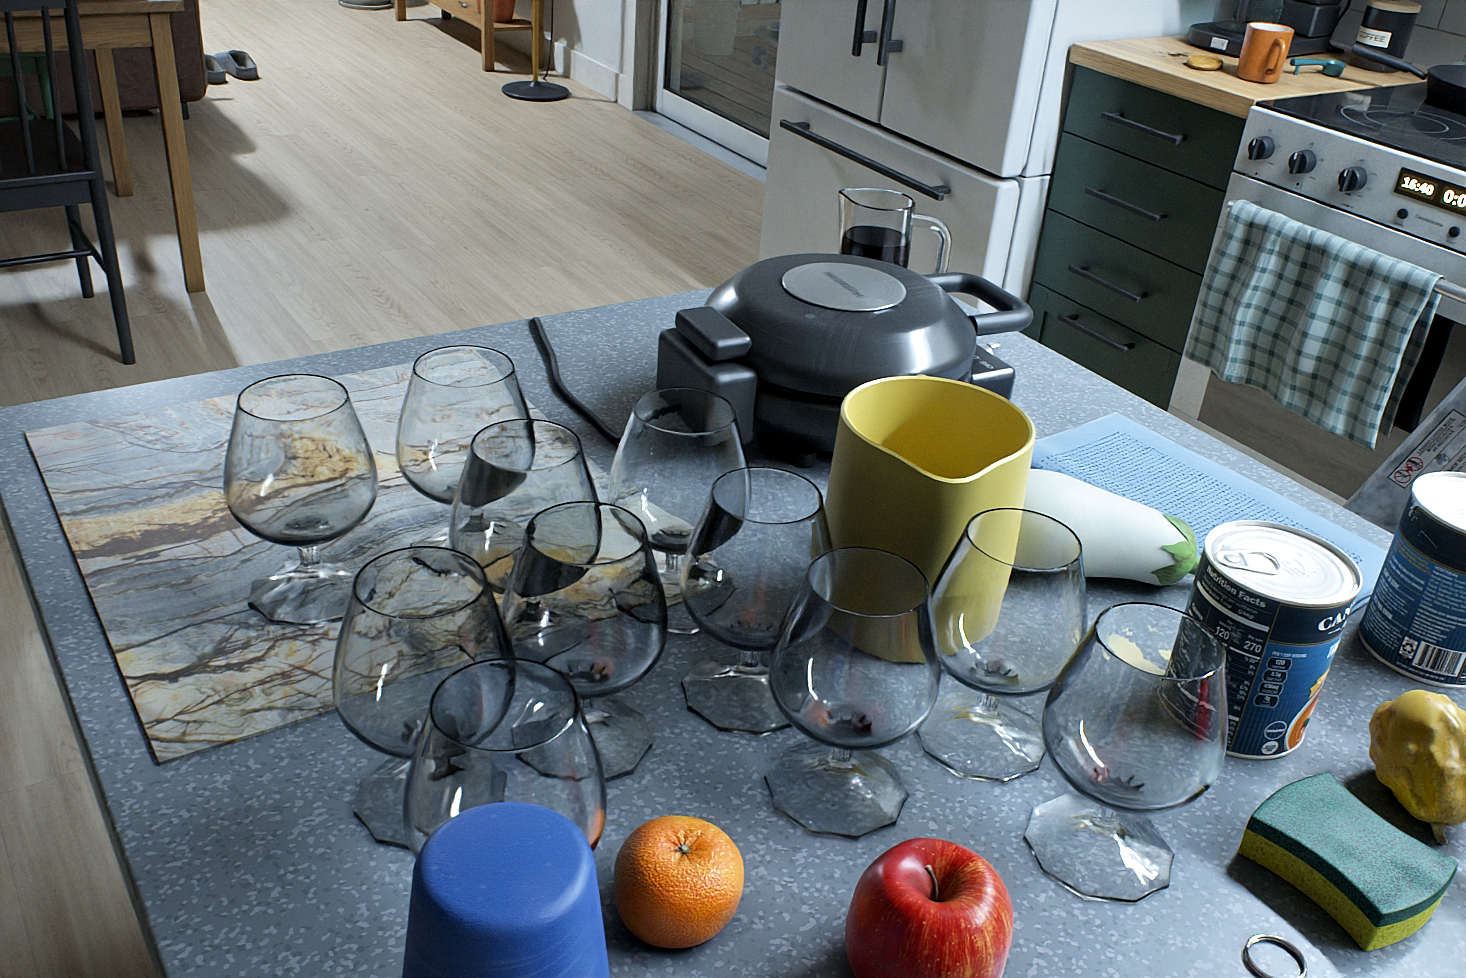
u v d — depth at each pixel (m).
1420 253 2.133
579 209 4.326
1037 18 2.590
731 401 1.009
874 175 3.084
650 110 5.421
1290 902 0.692
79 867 1.822
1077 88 2.701
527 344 1.210
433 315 3.508
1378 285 2.133
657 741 0.761
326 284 3.629
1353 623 0.923
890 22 2.856
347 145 4.718
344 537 0.911
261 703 0.759
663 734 0.767
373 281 3.674
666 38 5.222
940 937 0.577
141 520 0.910
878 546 0.793
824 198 3.261
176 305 3.434
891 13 2.847
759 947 0.640
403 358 1.165
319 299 3.539
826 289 1.058
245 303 3.479
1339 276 2.189
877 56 2.983
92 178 2.923
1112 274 2.732
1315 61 2.547
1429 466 1.804
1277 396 2.339
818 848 0.699
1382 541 1.024
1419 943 0.675
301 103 5.131
